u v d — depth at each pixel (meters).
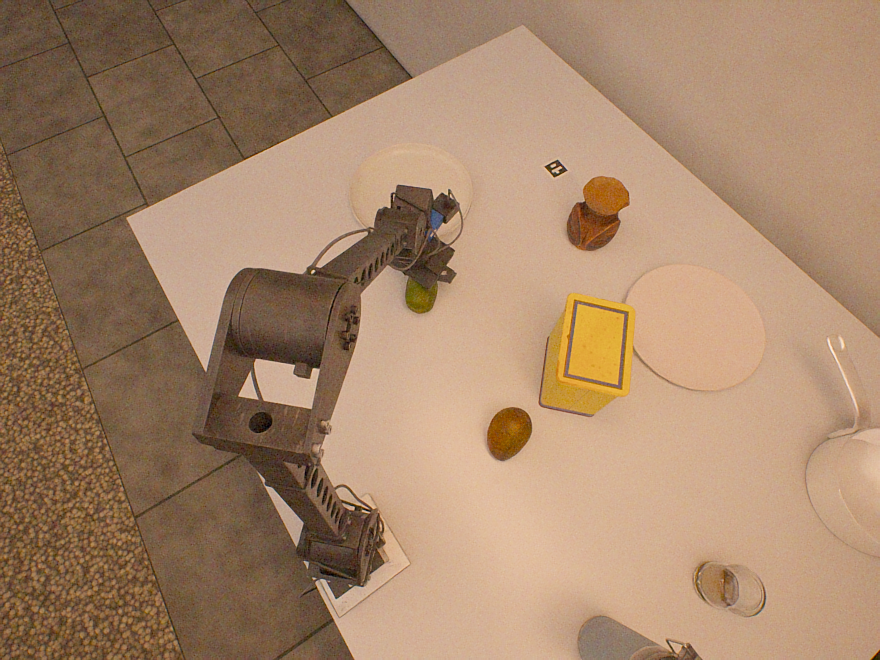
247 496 1.534
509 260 0.986
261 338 0.328
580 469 0.821
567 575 0.756
